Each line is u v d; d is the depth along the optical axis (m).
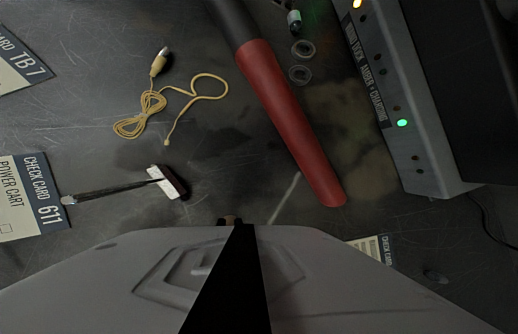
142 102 0.167
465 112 0.158
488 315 0.258
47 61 0.153
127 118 0.165
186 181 0.176
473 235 0.253
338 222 0.209
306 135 0.163
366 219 0.217
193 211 0.177
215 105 0.182
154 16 0.171
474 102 0.150
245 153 0.188
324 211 0.206
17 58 0.148
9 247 0.147
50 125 0.153
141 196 0.167
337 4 0.201
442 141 0.179
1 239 0.145
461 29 0.139
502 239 0.265
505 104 0.135
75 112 0.157
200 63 0.179
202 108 0.179
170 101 0.173
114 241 0.056
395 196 0.226
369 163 0.219
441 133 0.179
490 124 0.147
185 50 0.176
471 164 0.170
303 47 0.200
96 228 0.160
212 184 0.181
